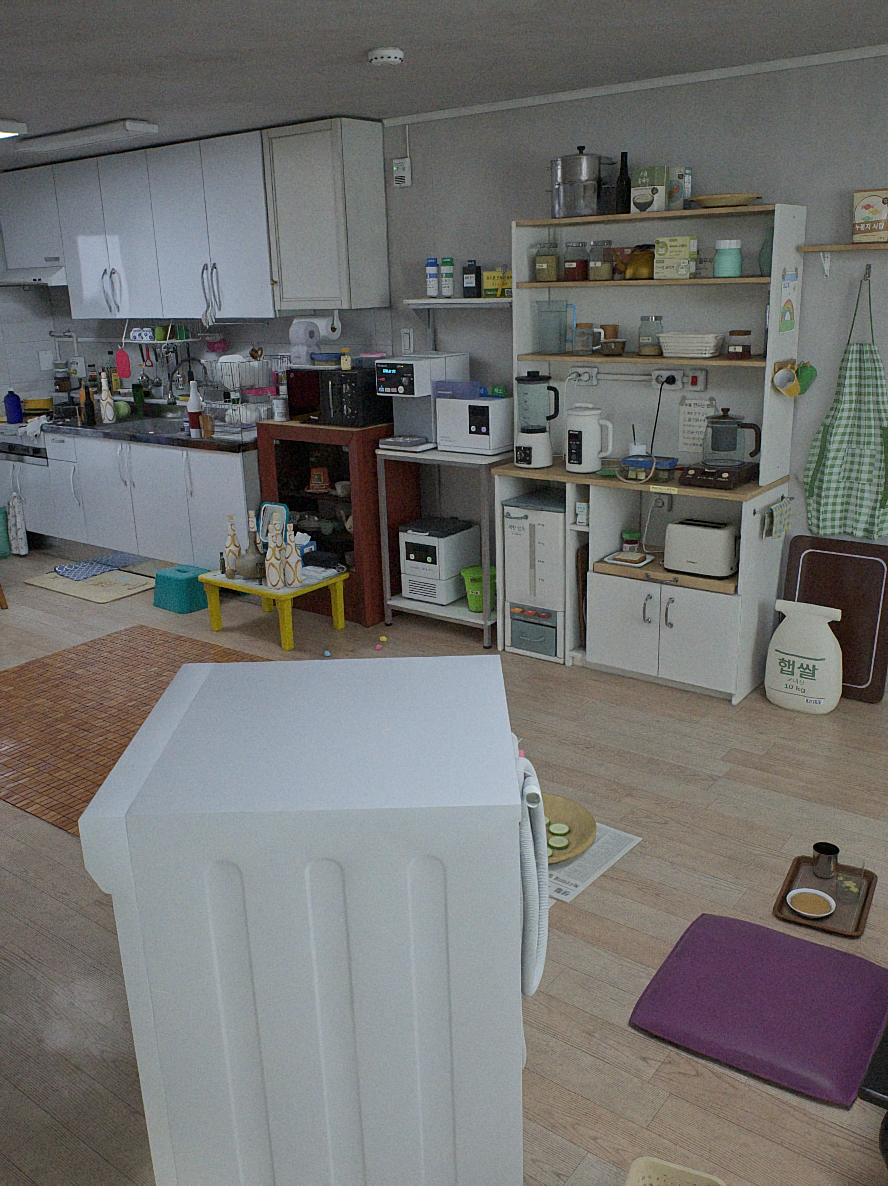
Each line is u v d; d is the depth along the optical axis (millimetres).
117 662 4539
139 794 1532
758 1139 1955
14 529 6354
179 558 5487
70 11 2669
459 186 4558
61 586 5700
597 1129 1992
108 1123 2044
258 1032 1588
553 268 4161
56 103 3998
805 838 2978
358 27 2958
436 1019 1581
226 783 1557
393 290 4931
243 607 5264
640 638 4055
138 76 3540
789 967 2353
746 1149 1934
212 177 5061
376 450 4663
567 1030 2257
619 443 4366
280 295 4984
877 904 2660
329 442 4766
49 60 3236
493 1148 1652
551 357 4174
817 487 3902
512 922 1525
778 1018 2192
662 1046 2200
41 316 6612
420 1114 1634
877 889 2723
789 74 3613
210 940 1537
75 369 6579
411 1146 1651
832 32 3211
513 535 4335
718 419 3766
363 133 4634
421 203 4705
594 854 2932
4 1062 2214
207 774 1587
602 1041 2221
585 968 2456
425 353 4703
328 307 4809
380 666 2004
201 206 5160
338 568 4760
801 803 3172
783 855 2896
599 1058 2173
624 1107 2042
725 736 3642
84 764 3581
